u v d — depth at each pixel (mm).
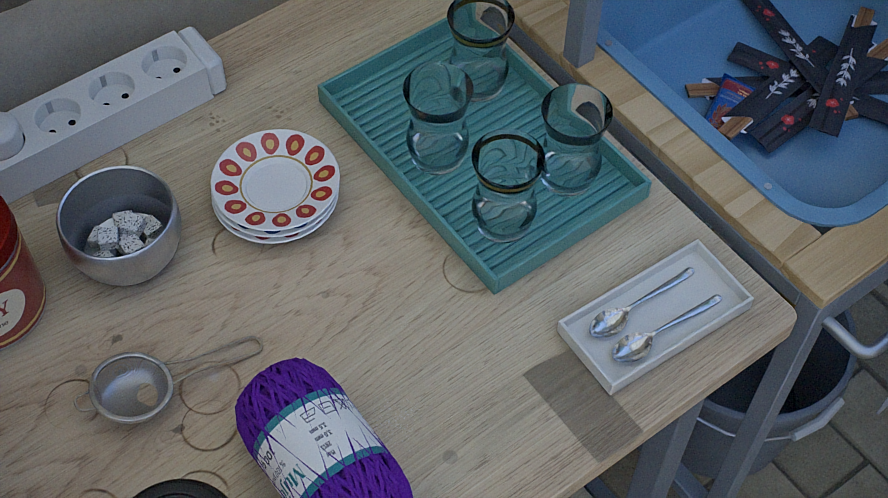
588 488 1412
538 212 1053
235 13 1277
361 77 1138
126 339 986
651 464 1216
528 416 952
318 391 876
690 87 1271
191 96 1109
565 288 1018
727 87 1242
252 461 928
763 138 1217
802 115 1237
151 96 1077
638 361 976
